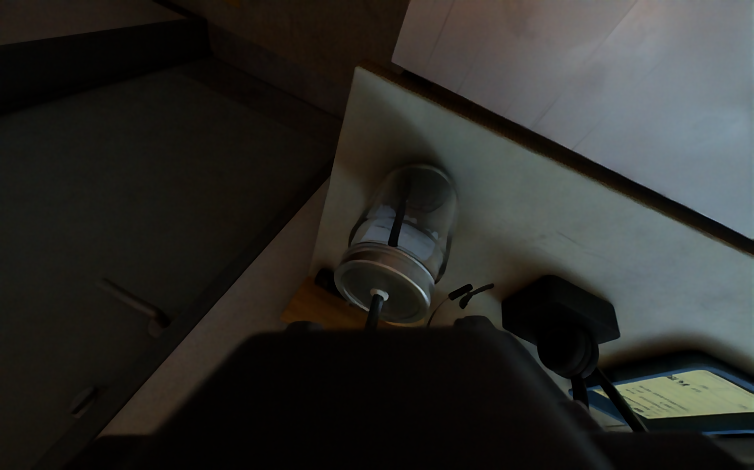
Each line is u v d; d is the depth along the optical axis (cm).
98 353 47.9
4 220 56.9
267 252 55.0
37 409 41.8
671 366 31.0
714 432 34.8
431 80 22.7
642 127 19.8
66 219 60.6
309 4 97.4
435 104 23.2
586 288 30.1
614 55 17.8
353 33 98.5
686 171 20.6
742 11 14.9
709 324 27.6
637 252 25.3
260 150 93.0
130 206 66.8
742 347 28.0
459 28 19.8
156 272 59.0
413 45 21.5
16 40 73.1
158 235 64.3
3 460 37.9
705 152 19.4
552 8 17.4
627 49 17.5
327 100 118.9
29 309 49.0
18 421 40.5
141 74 99.7
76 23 86.0
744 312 25.4
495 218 28.3
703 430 35.6
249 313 46.7
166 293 57.0
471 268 34.5
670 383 33.7
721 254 22.8
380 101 24.6
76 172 68.4
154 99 93.9
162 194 71.5
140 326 52.1
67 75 82.1
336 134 112.3
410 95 23.3
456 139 24.4
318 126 112.2
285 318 45.1
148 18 101.3
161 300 55.9
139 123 84.9
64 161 69.3
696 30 15.9
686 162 20.2
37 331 47.4
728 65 16.4
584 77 19.1
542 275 31.1
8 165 64.5
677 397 34.9
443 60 21.4
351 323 47.7
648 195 23.8
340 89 113.7
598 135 21.0
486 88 21.6
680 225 22.5
